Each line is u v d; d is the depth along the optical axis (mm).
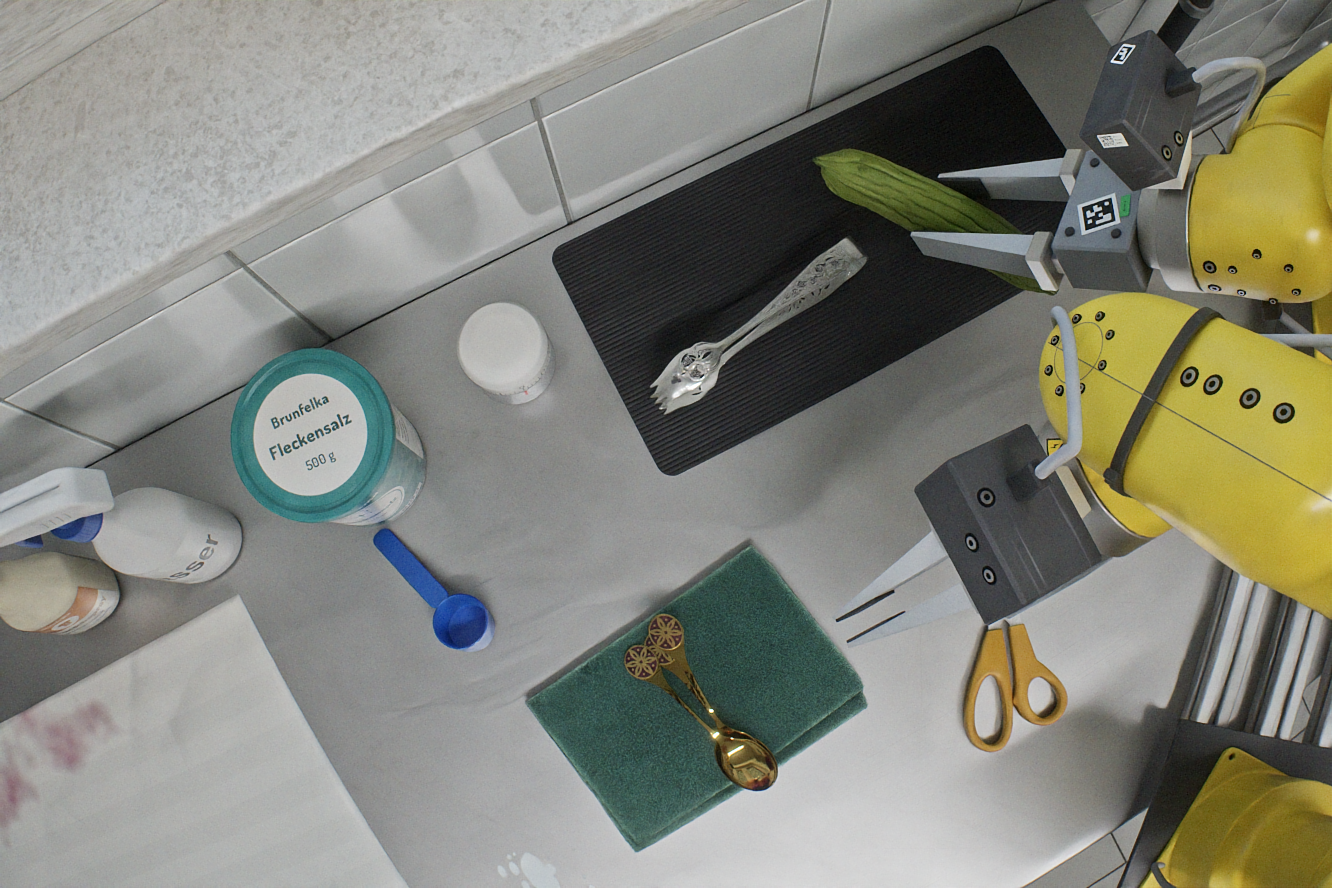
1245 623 687
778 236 812
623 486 756
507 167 695
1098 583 729
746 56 720
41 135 543
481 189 704
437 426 770
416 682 709
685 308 795
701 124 783
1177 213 542
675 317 793
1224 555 341
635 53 646
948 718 700
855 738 697
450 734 697
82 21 544
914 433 768
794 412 770
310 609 725
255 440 640
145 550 618
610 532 746
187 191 530
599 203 820
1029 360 784
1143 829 633
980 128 841
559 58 553
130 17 566
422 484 751
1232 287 536
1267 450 321
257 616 722
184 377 719
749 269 804
